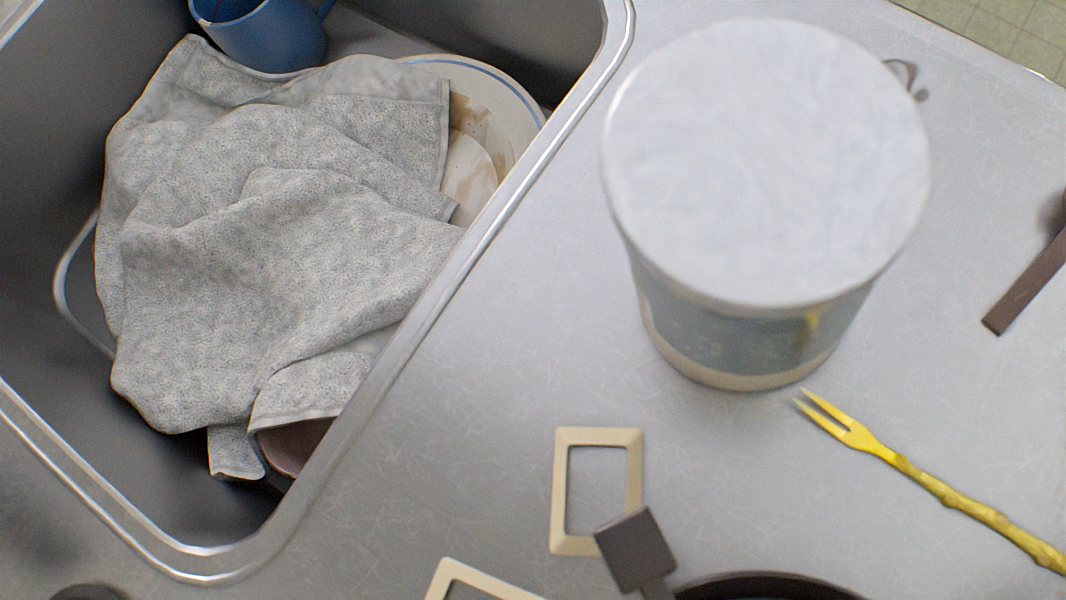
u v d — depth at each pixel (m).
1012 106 0.427
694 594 0.328
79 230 0.582
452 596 0.347
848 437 0.368
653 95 0.266
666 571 0.312
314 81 0.603
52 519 0.355
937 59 0.437
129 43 0.551
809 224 0.250
